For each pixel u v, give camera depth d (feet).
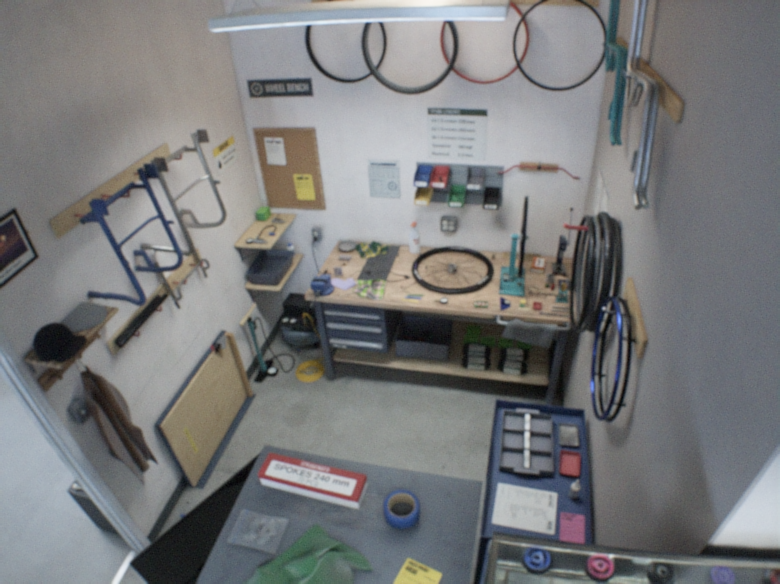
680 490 4.059
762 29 3.072
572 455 8.018
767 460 2.731
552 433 8.264
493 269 11.744
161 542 7.827
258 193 13.066
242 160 12.075
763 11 3.038
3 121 5.782
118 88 7.773
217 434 11.640
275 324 14.871
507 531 7.054
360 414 12.390
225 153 11.286
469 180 11.367
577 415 8.677
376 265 12.294
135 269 8.568
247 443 11.797
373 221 12.872
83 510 9.538
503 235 12.281
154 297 9.292
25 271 6.451
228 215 11.736
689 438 4.039
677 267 4.822
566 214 11.570
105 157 7.729
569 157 10.755
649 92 5.351
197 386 10.678
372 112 11.152
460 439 11.624
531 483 7.673
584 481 7.623
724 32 3.755
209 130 10.555
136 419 9.093
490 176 11.435
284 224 12.769
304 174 12.443
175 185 9.652
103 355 8.142
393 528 4.793
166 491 10.129
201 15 9.645
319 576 4.416
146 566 7.714
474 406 12.405
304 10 6.162
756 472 2.840
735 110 3.577
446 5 5.738
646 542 4.700
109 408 7.904
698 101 4.408
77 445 7.585
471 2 5.959
